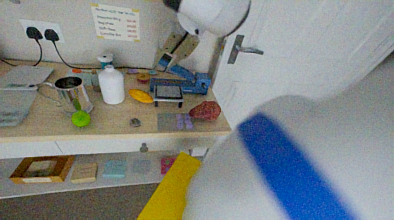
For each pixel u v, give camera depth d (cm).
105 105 66.1
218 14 28.8
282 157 11.3
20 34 75.8
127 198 111.2
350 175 9.4
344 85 115.4
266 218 10.4
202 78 76.2
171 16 80.2
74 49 83.3
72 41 80.7
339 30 83.8
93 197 108.7
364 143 9.4
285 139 11.9
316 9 75.3
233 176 12.4
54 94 66.6
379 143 9.0
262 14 72.7
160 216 42.1
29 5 69.5
